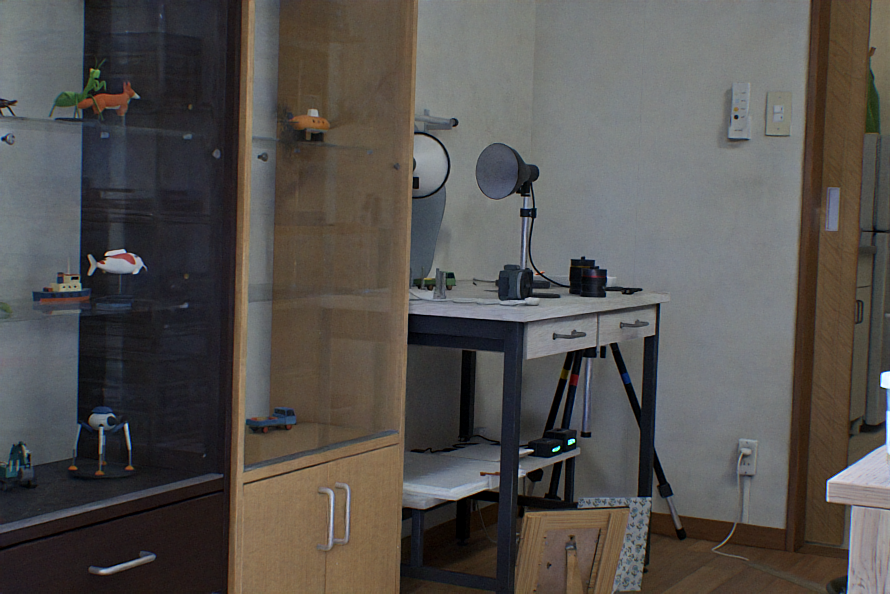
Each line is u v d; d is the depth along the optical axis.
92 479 2.533
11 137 2.077
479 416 4.280
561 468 4.067
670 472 4.326
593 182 4.395
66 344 2.699
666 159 4.290
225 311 2.576
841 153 4.189
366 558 3.046
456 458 3.596
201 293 2.597
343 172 3.178
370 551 3.059
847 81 4.173
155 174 2.631
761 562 4.031
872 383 6.410
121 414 2.689
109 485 2.345
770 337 4.176
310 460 2.838
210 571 2.570
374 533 3.069
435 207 3.698
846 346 4.206
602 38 4.362
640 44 4.311
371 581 3.070
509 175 3.829
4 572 2.129
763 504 4.205
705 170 4.239
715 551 4.121
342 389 3.202
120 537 2.352
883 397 6.495
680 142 4.269
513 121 4.364
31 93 2.582
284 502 2.763
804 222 4.110
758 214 4.176
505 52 4.289
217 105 2.565
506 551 3.112
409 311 3.175
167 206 2.622
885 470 1.112
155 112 2.625
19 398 2.601
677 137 4.273
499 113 4.278
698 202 4.253
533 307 3.128
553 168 4.450
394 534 3.145
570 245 4.436
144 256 2.650
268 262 3.253
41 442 2.656
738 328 4.216
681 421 4.304
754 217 4.181
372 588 3.076
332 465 2.907
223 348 2.581
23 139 2.572
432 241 3.698
